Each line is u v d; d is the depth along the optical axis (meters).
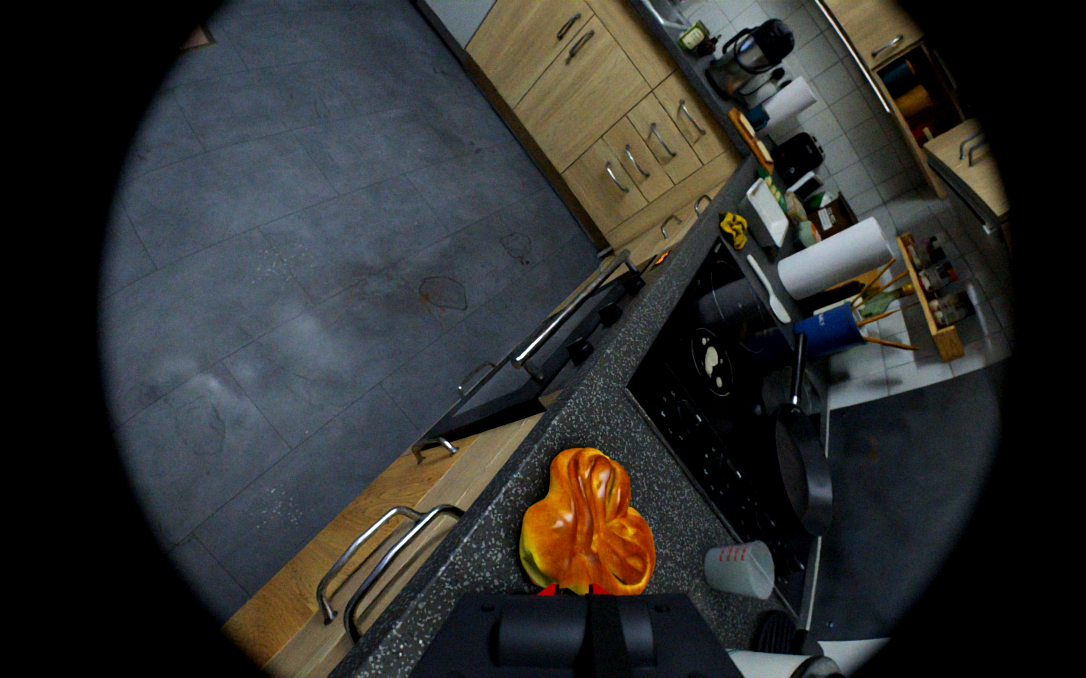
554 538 0.336
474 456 0.636
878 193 1.824
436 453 0.817
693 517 0.515
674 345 0.627
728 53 1.496
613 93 1.703
